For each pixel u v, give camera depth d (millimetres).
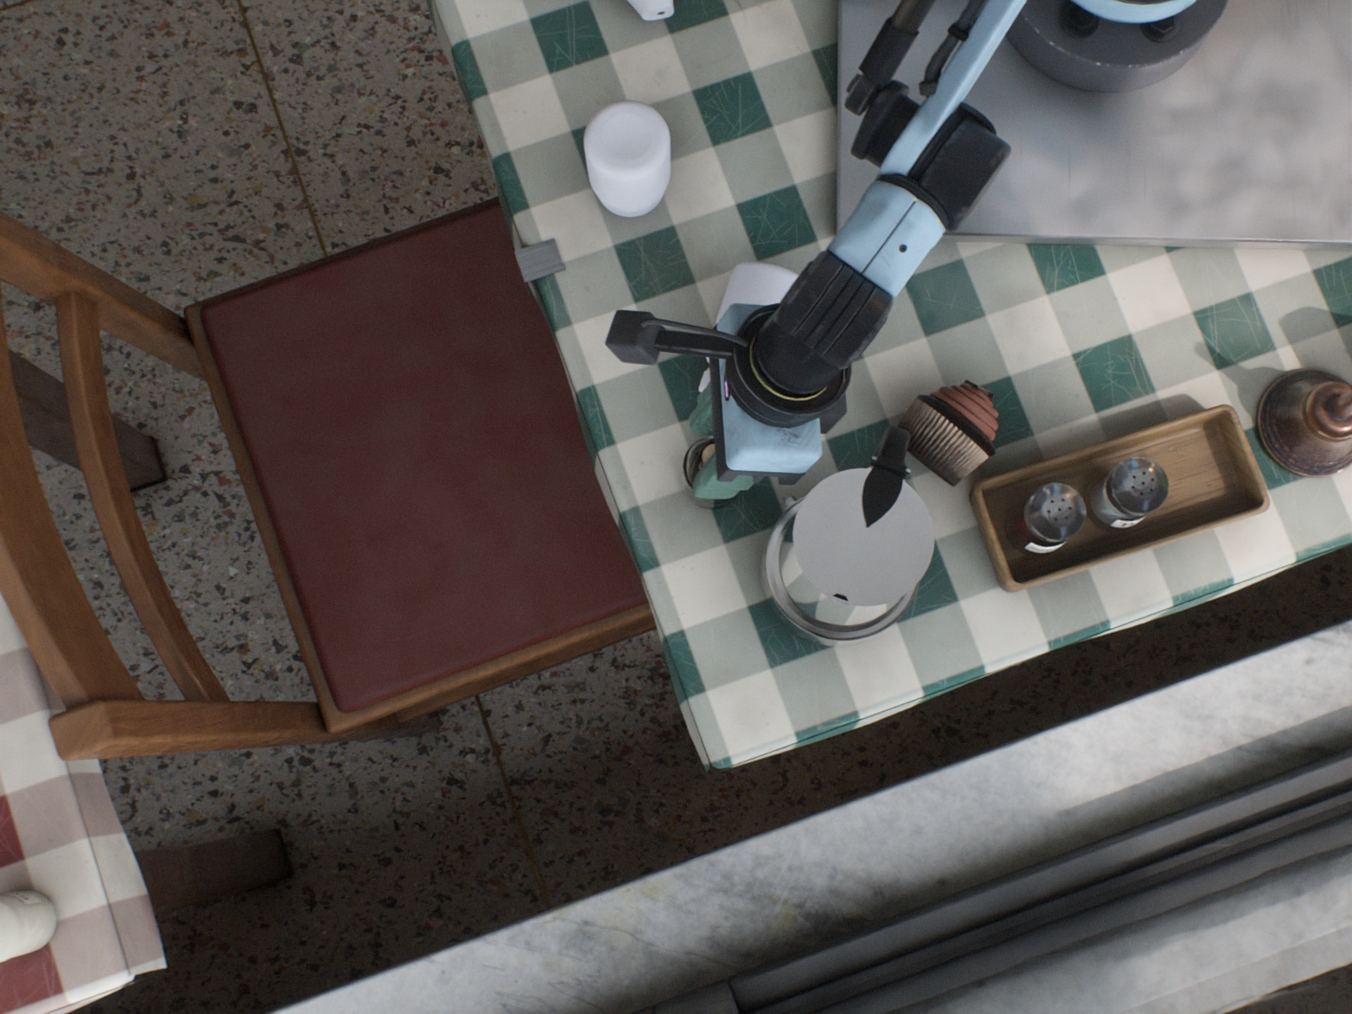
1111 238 1207
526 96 1239
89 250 1998
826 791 1900
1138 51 1181
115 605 1928
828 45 1248
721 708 1166
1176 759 1405
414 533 1481
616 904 1381
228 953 1864
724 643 1173
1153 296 1218
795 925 1379
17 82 2032
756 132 1236
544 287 1216
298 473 1489
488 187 2015
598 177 1153
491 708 1912
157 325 1466
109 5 2050
